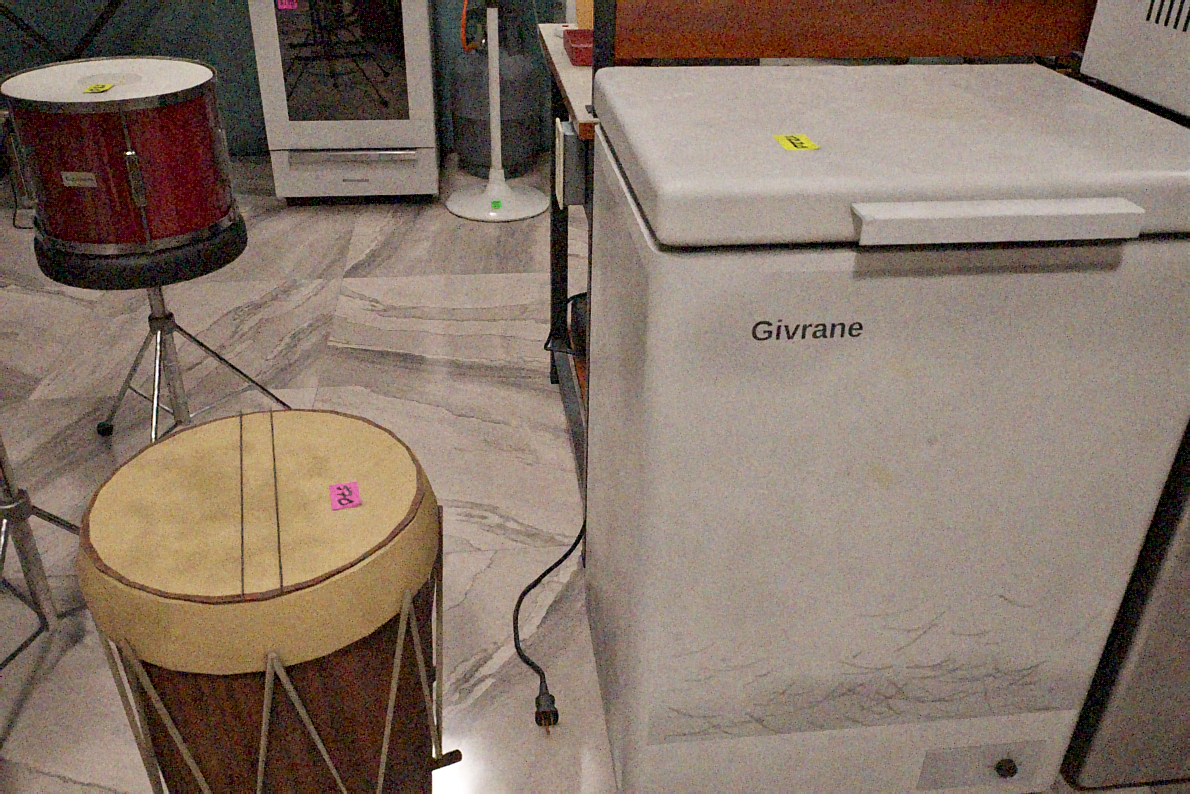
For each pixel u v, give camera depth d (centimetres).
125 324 245.4
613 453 115.3
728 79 113.0
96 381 221.0
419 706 101.5
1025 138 94.2
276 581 81.9
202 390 218.4
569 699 144.2
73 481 188.3
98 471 191.2
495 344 239.8
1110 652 119.6
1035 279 89.4
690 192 81.2
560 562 162.7
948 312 90.0
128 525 87.9
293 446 99.3
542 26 188.1
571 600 162.4
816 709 114.0
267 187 335.7
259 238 295.9
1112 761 124.9
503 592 163.7
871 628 108.6
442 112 365.8
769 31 129.0
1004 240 82.8
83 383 220.1
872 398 93.7
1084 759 125.8
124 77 158.0
